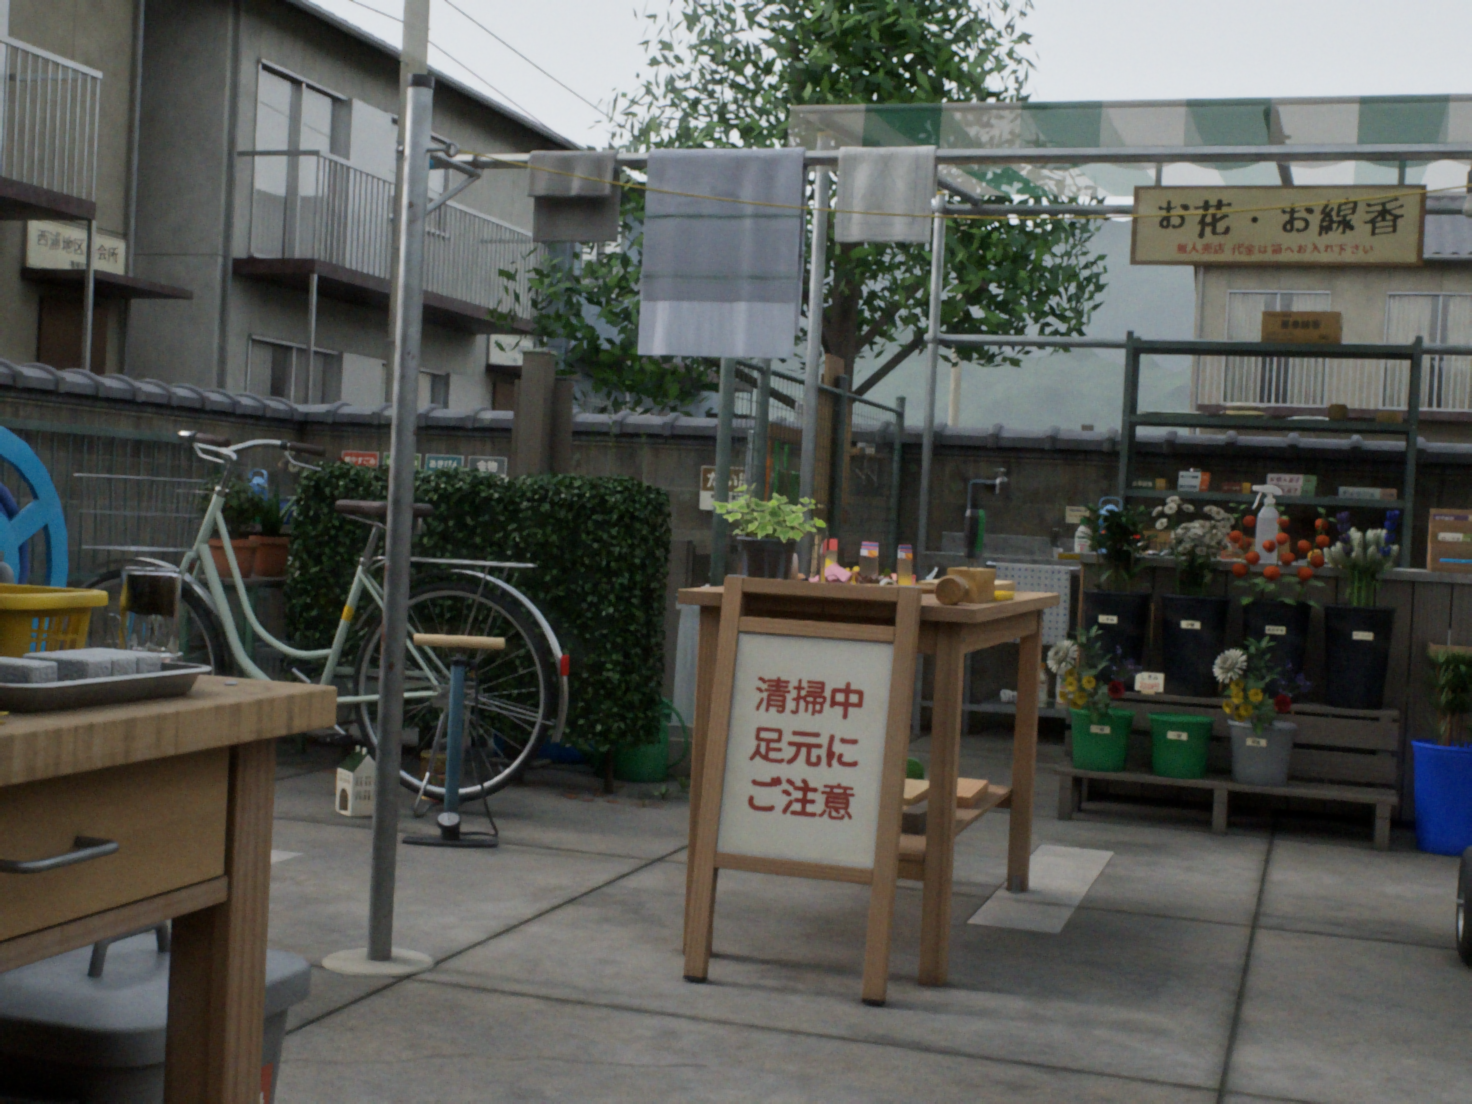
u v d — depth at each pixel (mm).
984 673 8639
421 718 6118
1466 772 5624
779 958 3892
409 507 3655
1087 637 5859
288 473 9655
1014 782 4743
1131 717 5988
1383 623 5941
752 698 3720
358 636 6121
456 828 4940
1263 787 5781
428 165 3653
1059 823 5887
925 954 3726
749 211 3704
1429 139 5525
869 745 3635
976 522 3914
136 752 1362
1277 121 5646
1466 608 6065
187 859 1505
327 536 6226
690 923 3672
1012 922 4367
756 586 3753
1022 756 4736
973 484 8665
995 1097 3016
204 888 1534
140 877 1446
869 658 3665
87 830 1380
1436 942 4384
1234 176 7483
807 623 3708
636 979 3657
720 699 3734
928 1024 3436
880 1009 3525
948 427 8704
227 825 1569
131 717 1355
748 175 3707
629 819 5547
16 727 1257
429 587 5509
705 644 3865
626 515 5860
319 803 5551
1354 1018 3638
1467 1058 3392
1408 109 5539
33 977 1860
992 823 5819
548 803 5768
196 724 1433
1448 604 6081
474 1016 3335
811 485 6652
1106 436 8400
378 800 3657
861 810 3617
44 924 1339
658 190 3500
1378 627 5936
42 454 7808
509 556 6025
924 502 8604
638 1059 3125
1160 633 6361
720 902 4425
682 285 3751
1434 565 6101
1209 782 5834
